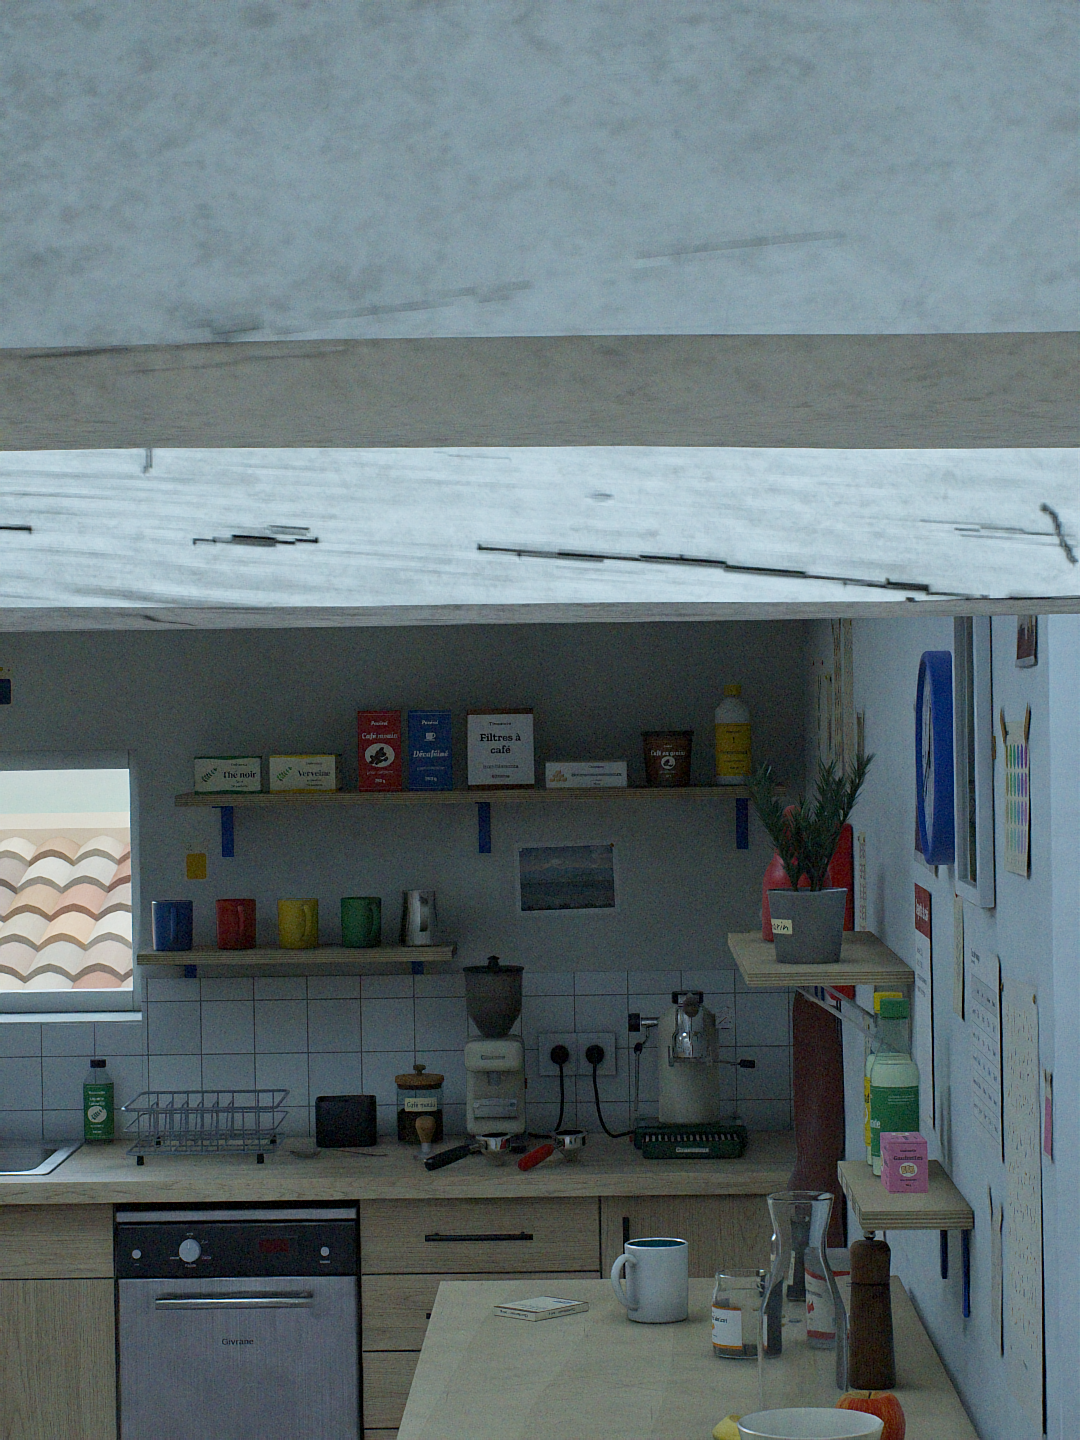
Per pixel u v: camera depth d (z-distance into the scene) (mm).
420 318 839
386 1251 6592
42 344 841
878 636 5186
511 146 836
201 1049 7168
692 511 1862
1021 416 890
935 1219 3937
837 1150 6097
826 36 832
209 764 6988
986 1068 3760
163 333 840
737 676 7153
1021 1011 3448
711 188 835
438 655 7163
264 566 1869
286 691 7169
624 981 7152
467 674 7163
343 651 7167
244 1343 6585
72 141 837
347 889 7170
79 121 837
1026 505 1859
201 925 7176
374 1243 6592
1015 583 1863
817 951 4792
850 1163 4330
